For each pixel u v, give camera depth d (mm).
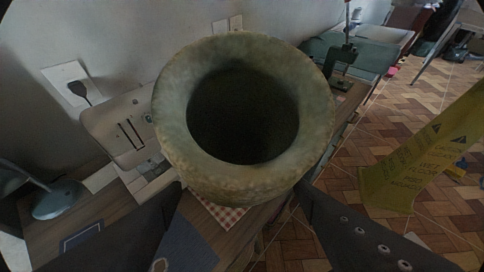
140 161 407
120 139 346
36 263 413
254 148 184
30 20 409
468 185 1352
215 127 154
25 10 396
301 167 55
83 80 525
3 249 425
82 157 635
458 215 1203
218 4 727
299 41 1359
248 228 461
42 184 488
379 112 1955
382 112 1955
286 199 1273
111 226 65
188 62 71
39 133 520
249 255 664
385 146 1620
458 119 790
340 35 1478
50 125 528
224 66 81
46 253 427
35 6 404
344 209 73
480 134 787
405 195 1141
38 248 434
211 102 121
